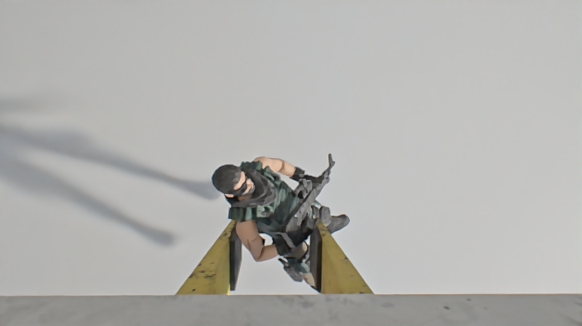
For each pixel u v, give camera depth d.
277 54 0.288
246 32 0.289
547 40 0.299
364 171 0.280
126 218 0.268
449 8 0.299
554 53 0.298
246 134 0.279
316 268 0.155
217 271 0.122
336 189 0.277
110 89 0.279
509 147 0.287
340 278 0.116
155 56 0.283
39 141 0.272
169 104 0.279
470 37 0.297
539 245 0.279
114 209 0.268
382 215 0.276
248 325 0.051
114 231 0.266
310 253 0.180
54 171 0.270
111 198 0.269
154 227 0.268
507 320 0.053
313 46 0.290
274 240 0.182
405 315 0.054
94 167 0.271
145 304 0.056
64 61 0.280
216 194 0.273
